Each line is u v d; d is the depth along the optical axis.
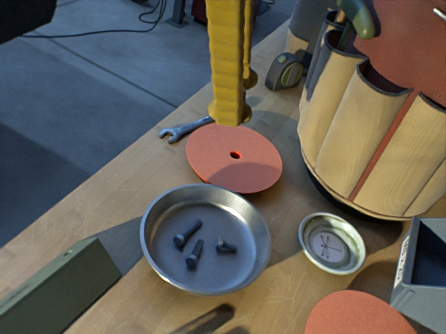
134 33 2.725
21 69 2.143
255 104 0.771
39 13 1.390
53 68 2.222
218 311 0.454
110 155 1.882
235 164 0.603
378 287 0.540
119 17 2.823
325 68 0.520
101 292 0.430
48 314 0.387
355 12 0.476
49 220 0.477
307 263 0.536
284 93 0.829
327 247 0.554
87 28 2.608
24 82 2.077
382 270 0.563
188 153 0.592
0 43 1.312
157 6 3.016
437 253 0.493
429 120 0.476
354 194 0.581
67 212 0.491
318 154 0.571
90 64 2.341
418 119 0.480
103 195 0.524
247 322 0.454
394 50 0.465
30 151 1.770
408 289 0.403
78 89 2.154
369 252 0.581
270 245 0.486
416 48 0.447
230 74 0.374
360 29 0.463
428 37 0.436
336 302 0.480
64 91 2.112
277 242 0.547
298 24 0.839
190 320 0.438
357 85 0.476
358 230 0.606
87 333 0.400
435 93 0.464
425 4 0.425
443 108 0.474
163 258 0.468
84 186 0.526
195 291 0.417
